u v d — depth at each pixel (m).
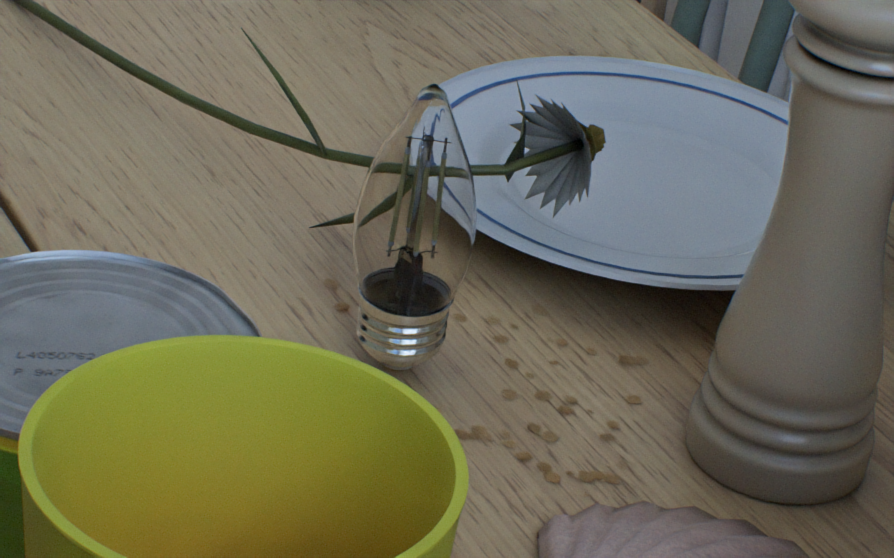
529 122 0.737
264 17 0.890
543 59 0.844
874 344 0.635
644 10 0.942
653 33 0.922
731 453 0.644
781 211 0.623
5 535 0.468
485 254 0.750
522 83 0.830
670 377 0.698
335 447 0.455
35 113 0.797
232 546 0.470
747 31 2.381
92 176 0.763
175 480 0.459
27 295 0.502
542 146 0.740
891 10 0.573
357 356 0.687
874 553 0.631
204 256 0.727
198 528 0.467
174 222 0.743
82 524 0.447
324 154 0.724
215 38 0.868
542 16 0.923
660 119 0.830
